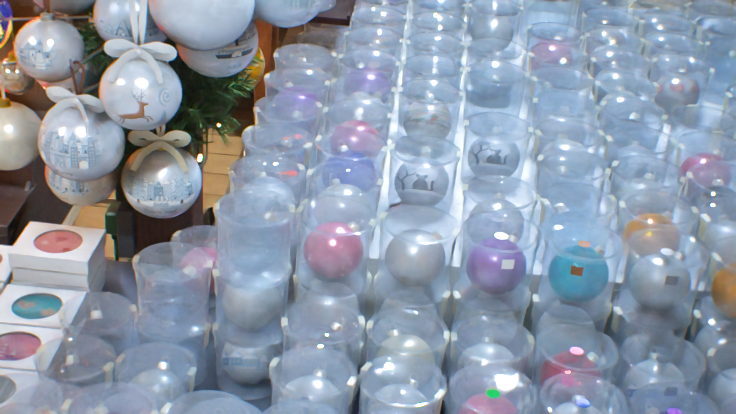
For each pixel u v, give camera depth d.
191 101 1.565
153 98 1.314
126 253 1.724
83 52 1.426
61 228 1.627
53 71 1.405
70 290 1.580
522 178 1.665
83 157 1.397
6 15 1.870
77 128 1.392
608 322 1.484
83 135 1.392
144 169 1.474
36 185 1.845
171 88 1.328
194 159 1.516
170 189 1.476
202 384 1.500
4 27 1.870
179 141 1.484
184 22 1.297
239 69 1.459
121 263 1.723
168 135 1.477
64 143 1.391
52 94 1.409
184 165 1.478
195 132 1.591
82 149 1.393
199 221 1.745
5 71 1.528
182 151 1.503
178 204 1.491
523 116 1.841
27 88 1.544
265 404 1.476
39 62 1.395
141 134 1.472
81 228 1.631
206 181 3.751
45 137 1.402
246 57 1.448
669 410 1.257
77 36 1.417
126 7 1.363
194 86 1.573
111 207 1.732
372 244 1.486
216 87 1.616
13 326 1.504
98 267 1.625
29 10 1.939
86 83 1.611
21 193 1.816
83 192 1.498
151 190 1.473
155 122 1.335
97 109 1.401
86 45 1.507
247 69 1.620
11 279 1.612
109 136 1.409
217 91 1.564
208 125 1.572
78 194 1.499
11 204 1.786
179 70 1.520
